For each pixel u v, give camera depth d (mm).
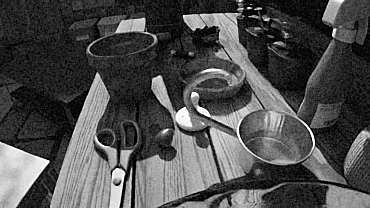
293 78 409
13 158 383
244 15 581
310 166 278
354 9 222
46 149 1439
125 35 436
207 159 301
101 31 2424
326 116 306
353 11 223
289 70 395
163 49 619
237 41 656
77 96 1178
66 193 256
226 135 338
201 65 500
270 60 435
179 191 262
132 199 261
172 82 470
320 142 312
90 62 357
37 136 1549
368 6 222
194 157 305
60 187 263
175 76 491
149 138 338
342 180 252
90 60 353
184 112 366
